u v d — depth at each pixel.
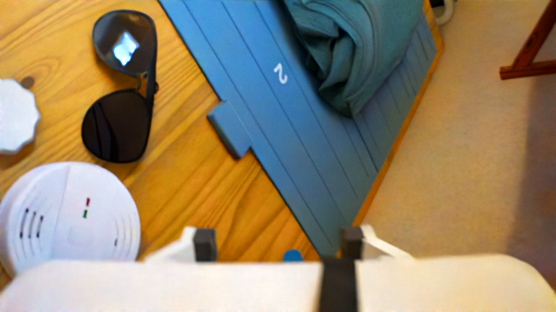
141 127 0.356
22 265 0.262
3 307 0.120
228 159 0.459
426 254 0.558
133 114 0.352
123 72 0.347
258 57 0.494
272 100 0.509
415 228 0.606
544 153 0.587
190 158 0.421
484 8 1.100
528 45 0.714
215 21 0.445
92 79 0.345
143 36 0.362
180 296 0.138
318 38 0.530
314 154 0.567
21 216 0.264
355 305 0.119
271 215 0.506
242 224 0.470
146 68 0.359
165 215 0.396
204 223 0.430
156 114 0.393
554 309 0.123
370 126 0.685
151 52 0.364
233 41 0.464
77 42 0.334
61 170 0.288
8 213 0.261
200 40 0.429
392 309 0.130
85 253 0.296
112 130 0.345
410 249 0.579
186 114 0.419
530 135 0.632
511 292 0.134
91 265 0.155
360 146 0.658
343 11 0.508
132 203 0.331
